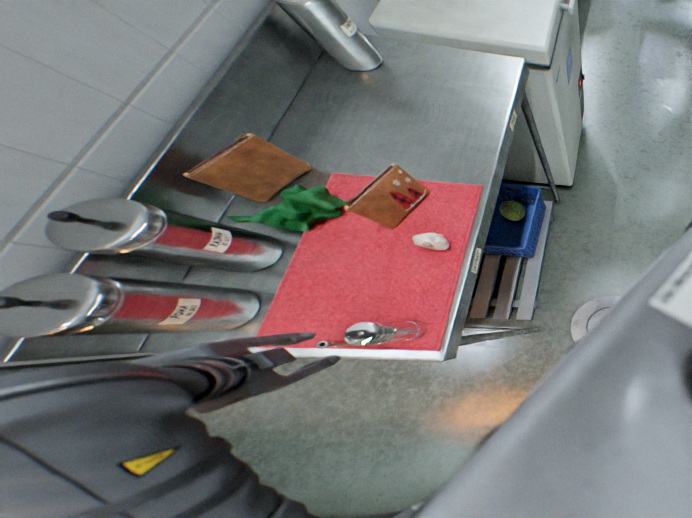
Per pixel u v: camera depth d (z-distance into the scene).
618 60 1.968
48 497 0.146
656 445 0.092
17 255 0.345
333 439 1.101
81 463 0.152
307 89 0.614
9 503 0.140
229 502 0.207
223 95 0.494
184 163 0.458
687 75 2.011
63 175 0.369
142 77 0.421
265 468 1.048
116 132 0.404
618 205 1.599
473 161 0.611
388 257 0.520
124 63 0.405
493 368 1.253
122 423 0.164
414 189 0.528
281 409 1.109
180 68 0.456
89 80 0.380
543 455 0.087
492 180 0.604
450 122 0.635
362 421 1.131
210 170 0.443
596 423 0.092
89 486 0.156
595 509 0.084
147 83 0.426
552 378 0.101
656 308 0.107
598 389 0.095
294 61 0.595
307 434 1.095
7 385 0.142
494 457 0.087
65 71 0.363
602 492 0.086
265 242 0.477
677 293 0.109
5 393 0.140
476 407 1.197
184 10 0.454
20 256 0.347
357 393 1.158
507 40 0.737
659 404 0.096
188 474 0.187
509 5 0.779
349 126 0.599
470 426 1.173
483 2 0.770
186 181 0.462
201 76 0.480
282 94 0.580
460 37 0.727
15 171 0.339
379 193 0.471
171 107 0.451
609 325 0.106
